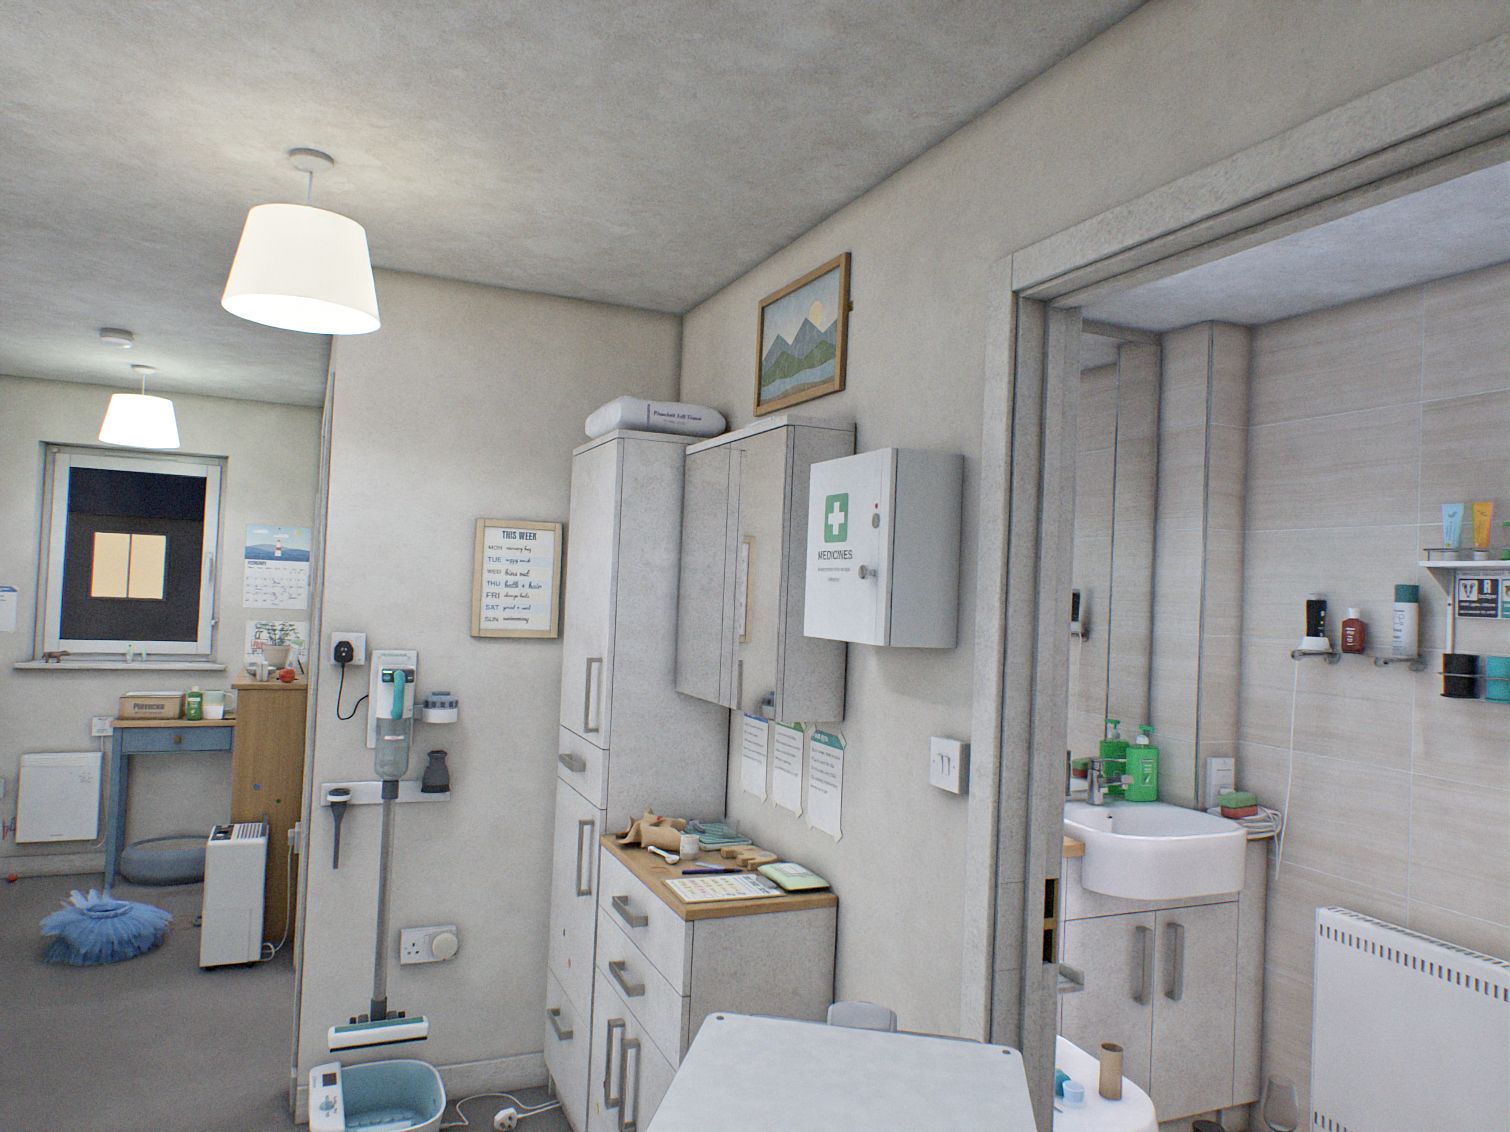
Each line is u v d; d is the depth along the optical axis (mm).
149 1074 2959
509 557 2961
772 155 1992
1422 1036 2378
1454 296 2510
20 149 2122
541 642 3012
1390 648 2613
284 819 4085
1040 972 1654
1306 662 2829
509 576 2961
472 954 2927
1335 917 2590
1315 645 2709
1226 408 3008
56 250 2802
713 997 1997
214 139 2031
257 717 4048
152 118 1948
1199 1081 2798
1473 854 2405
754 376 2655
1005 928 1641
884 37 1555
